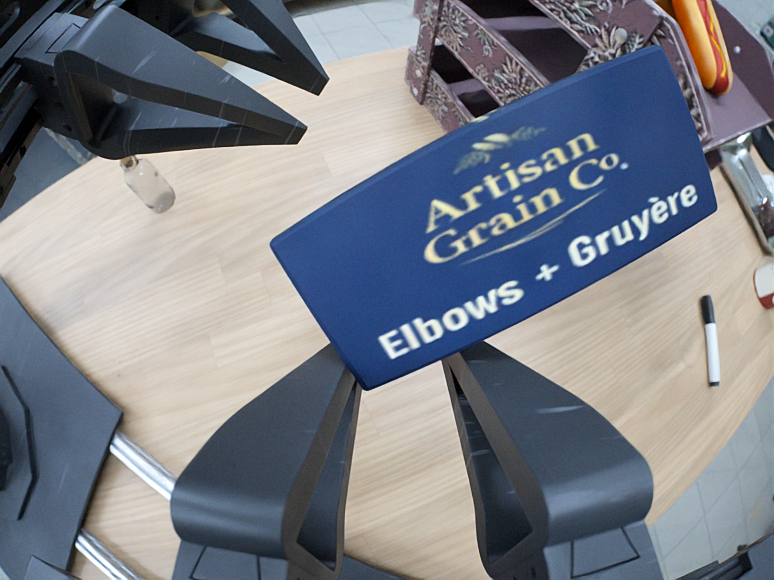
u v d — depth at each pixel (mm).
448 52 433
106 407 277
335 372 78
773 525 966
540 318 365
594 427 52
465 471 312
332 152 413
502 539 69
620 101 57
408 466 311
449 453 317
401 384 335
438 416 328
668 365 358
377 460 311
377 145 421
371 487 303
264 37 99
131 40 58
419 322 75
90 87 67
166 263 356
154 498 277
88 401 276
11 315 290
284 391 70
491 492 73
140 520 266
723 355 367
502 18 359
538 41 348
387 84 459
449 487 307
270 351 336
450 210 68
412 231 70
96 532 251
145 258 356
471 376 76
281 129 103
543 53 340
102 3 82
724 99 191
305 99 441
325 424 63
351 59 474
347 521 290
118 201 377
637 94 55
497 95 305
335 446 83
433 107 429
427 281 72
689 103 140
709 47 163
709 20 158
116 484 275
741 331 382
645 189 61
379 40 1725
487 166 64
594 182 63
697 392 348
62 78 54
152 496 277
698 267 408
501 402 63
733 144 494
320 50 1669
